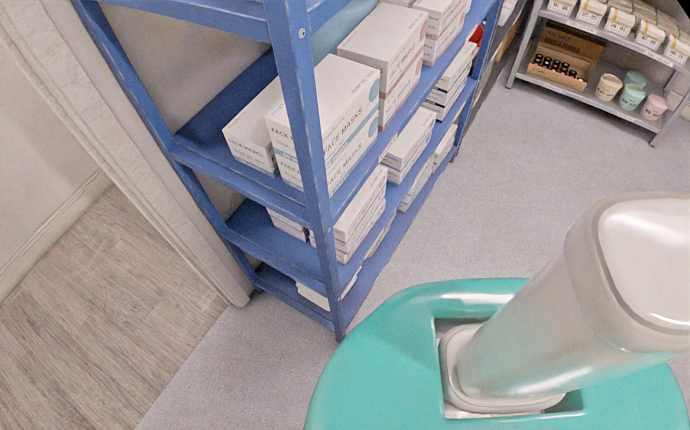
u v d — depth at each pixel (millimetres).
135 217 1812
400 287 1524
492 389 375
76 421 1340
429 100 1240
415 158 1180
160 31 673
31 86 1365
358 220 929
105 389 1399
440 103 1223
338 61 630
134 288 1615
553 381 284
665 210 191
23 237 1625
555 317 231
